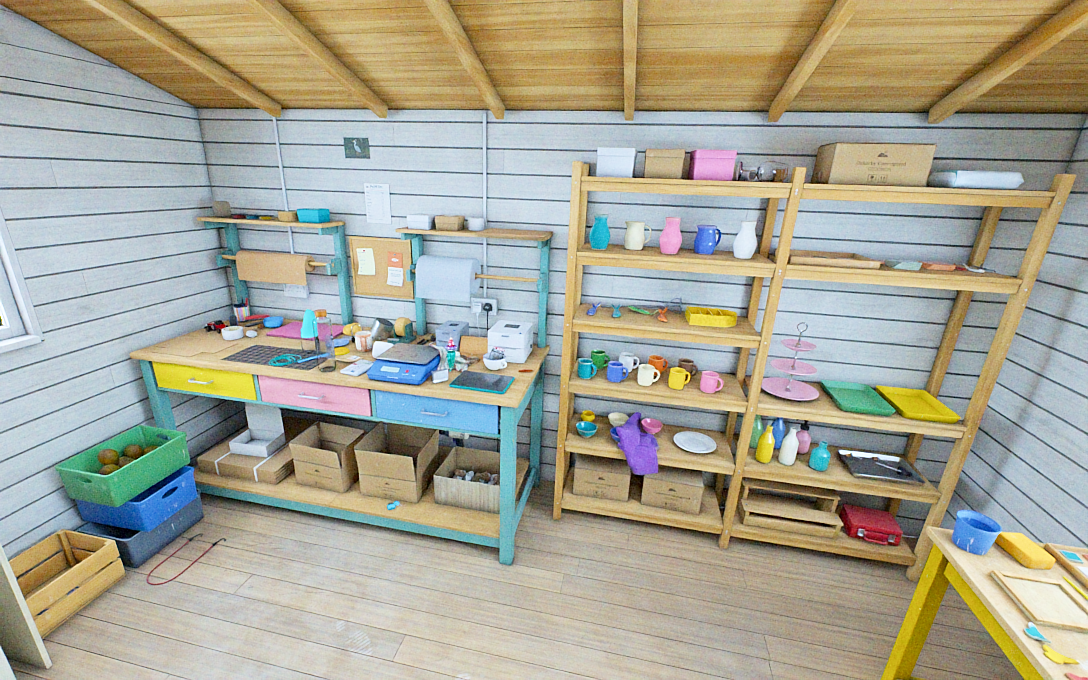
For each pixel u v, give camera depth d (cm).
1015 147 197.4
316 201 271.4
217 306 295.7
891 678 166.0
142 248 247.2
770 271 200.9
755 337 210.1
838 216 218.9
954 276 186.6
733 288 238.8
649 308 250.9
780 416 219.9
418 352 227.4
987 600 125.7
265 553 235.1
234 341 258.5
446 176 251.2
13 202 194.5
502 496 220.2
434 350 230.7
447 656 187.9
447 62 196.7
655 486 252.1
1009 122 195.2
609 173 207.8
